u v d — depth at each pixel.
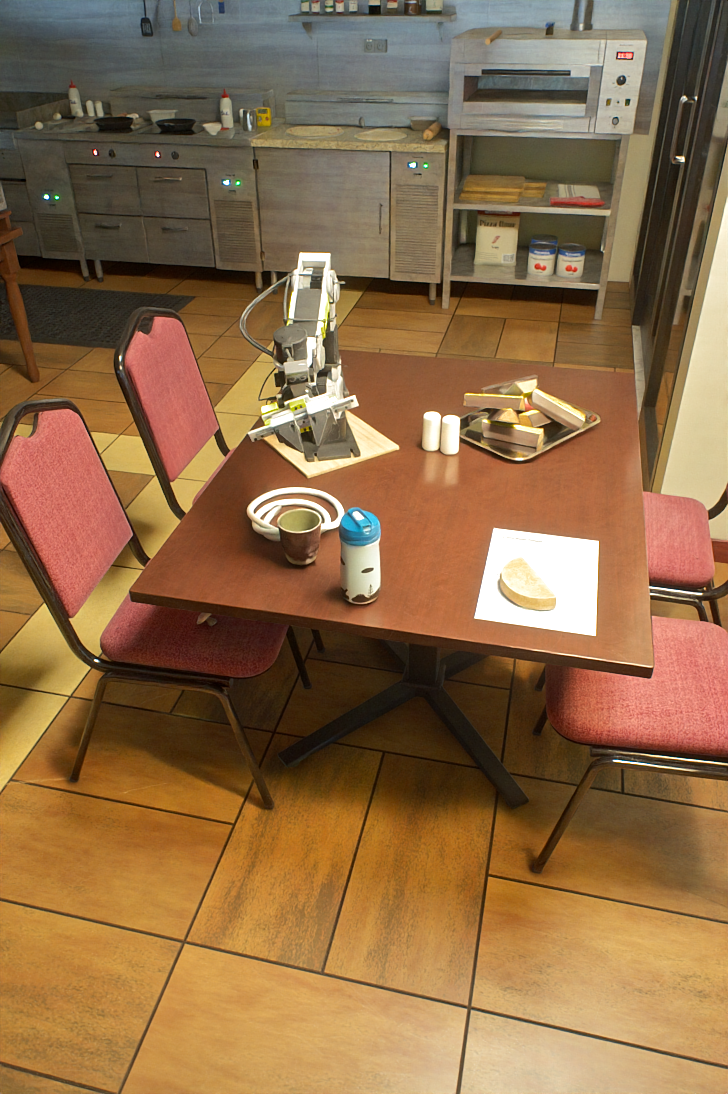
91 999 1.697
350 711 2.272
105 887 1.902
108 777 2.160
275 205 4.928
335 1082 1.567
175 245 5.209
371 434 2.065
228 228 5.070
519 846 1.980
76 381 4.212
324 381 1.909
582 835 2.003
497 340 4.612
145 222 5.170
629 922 1.821
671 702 1.704
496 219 4.932
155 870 1.937
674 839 1.992
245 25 5.104
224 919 1.836
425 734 2.269
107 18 5.261
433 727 2.290
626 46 4.051
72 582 1.871
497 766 2.122
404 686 2.334
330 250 5.002
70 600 1.865
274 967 1.747
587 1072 1.577
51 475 1.835
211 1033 1.641
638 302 4.701
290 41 5.096
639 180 5.086
